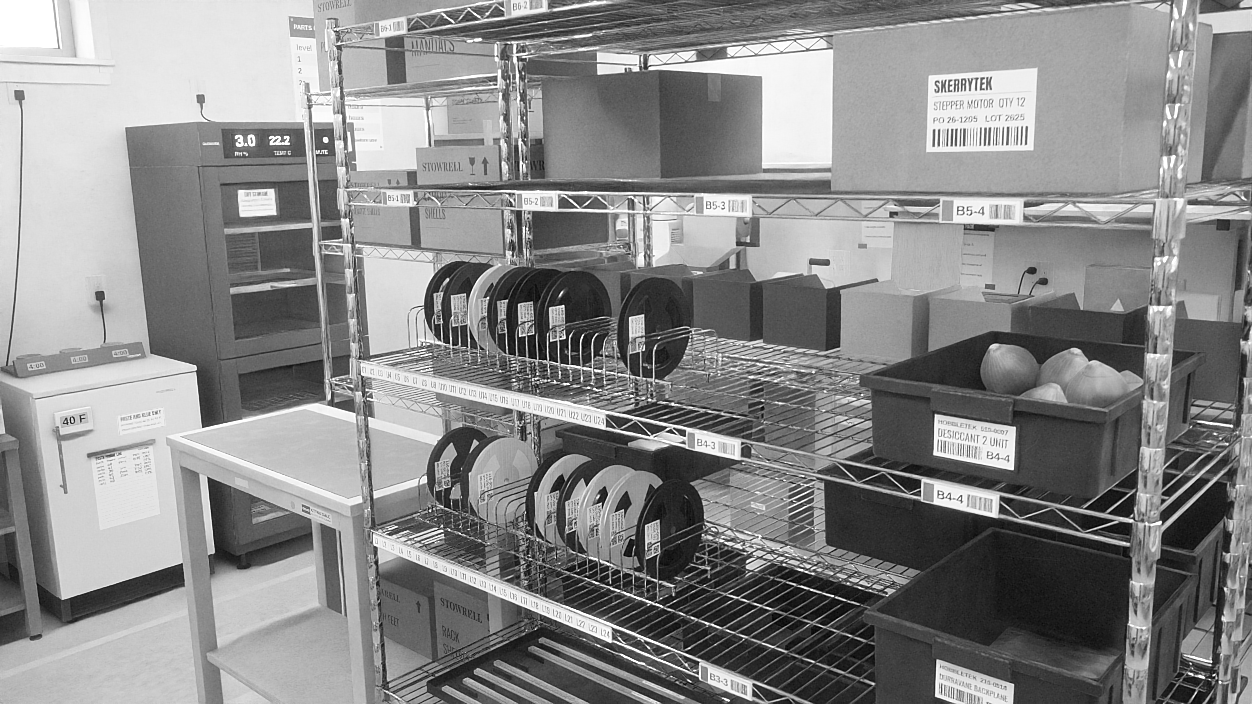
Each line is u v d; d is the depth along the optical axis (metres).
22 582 3.533
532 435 2.478
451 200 2.613
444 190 1.804
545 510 1.949
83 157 4.078
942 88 1.233
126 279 4.252
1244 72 1.411
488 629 2.755
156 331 4.258
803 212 4.732
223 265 3.877
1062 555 1.583
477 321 1.990
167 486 3.872
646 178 2.154
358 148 4.983
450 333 2.042
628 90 2.148
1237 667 1.503
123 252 4.231
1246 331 1.375
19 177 3.919
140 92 4.211
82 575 3.679
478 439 2.248
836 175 1.348
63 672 3.348
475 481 2.071
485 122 4.940
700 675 1.561
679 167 2.173
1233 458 1.406
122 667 3.372
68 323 4.105
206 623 2.839
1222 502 1.857
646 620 2.358
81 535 3.661
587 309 1.928
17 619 3.747
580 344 1.797
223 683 3.253
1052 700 1.224
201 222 3.839
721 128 2.270
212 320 3.902
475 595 2.786
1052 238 3.994
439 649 2.929
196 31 4.352
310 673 2.718
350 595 2.237
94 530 3.693
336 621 3.019
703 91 2.208
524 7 1.593
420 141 5.249
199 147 3.761
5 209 3.896
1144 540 1.092
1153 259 1.051
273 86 4.632
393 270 5.214
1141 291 3.581
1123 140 1.110
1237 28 3.474
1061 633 1.599
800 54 4.615
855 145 1.322
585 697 2.148
